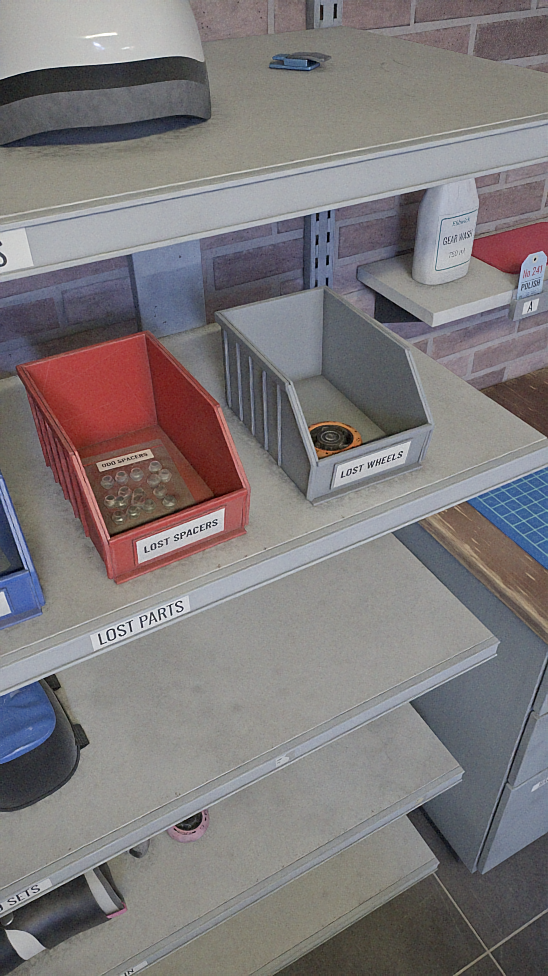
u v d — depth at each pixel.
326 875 1.531
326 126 0.581
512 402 1.500
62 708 1.008
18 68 0.501
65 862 0.857
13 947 1.045
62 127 0.519
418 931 1.576
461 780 1.336
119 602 0.683
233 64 0.775
